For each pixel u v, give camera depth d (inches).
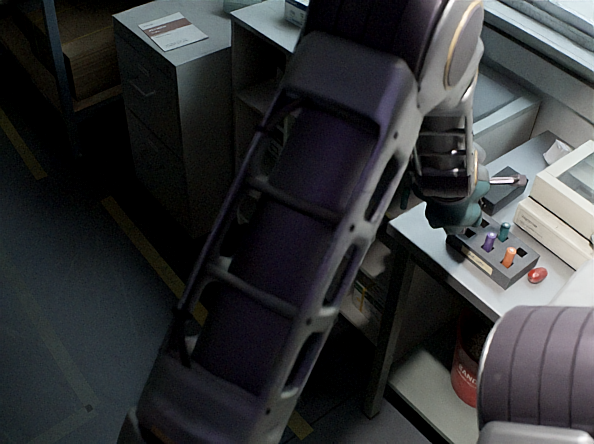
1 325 77.04
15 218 89.69
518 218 52.16
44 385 72.24
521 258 48.76
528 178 57.45
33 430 68.16
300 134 17.02
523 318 16.81
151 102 78.91
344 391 76.46
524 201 51.51
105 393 72.69
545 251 51.44
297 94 16.75
